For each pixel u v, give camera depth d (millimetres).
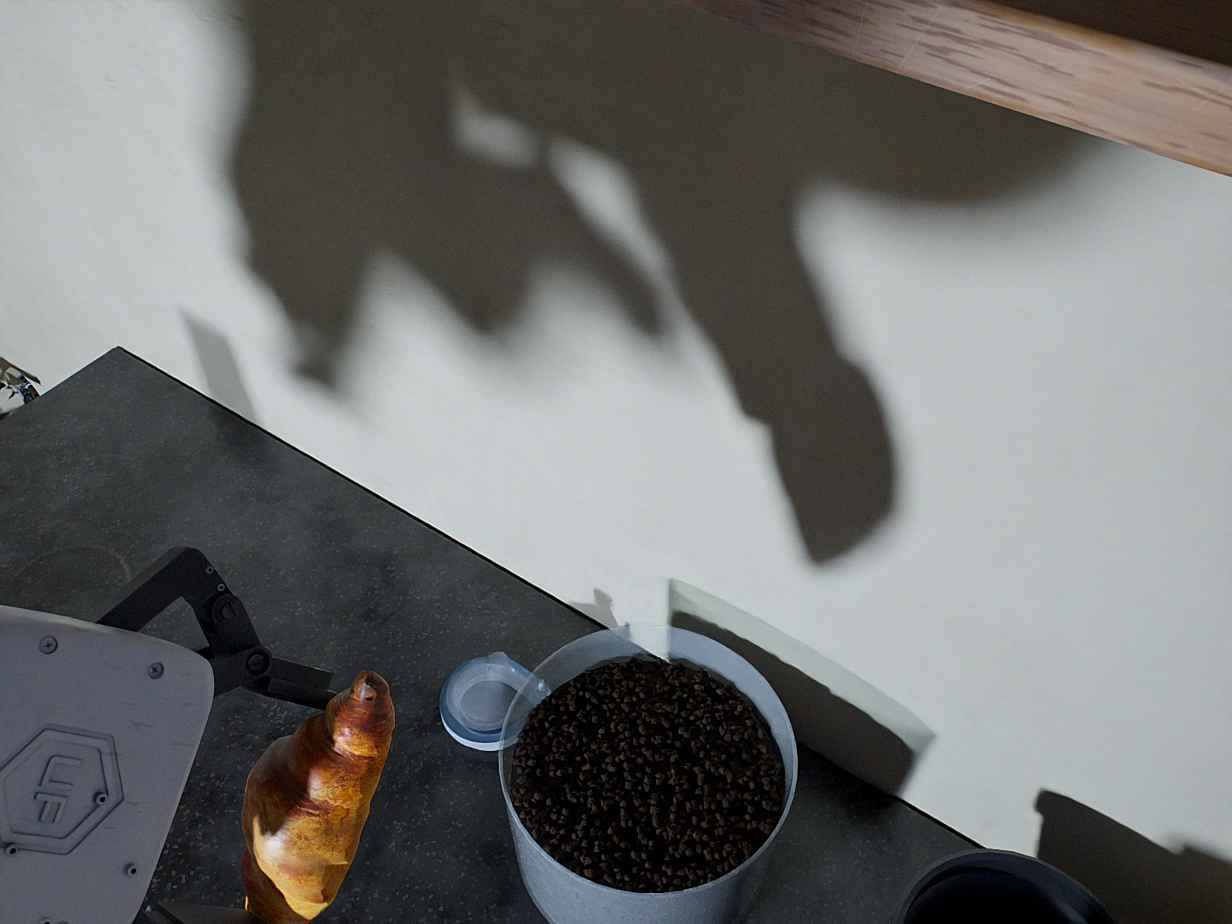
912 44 209
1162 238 402
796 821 708
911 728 669
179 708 383
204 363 925
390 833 699
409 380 756
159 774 378
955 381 493
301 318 789
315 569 837
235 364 893
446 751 738
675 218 529
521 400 695
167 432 930
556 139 543
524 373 675
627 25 478
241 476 898
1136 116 194
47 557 841
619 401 639
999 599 560
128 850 372
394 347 742
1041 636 559
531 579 829
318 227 707
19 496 881
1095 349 444
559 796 630
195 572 407
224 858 688
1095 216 411
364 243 689
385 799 714
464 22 531
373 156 632
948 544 557
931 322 481
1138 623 518
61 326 1054
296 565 839
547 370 660
